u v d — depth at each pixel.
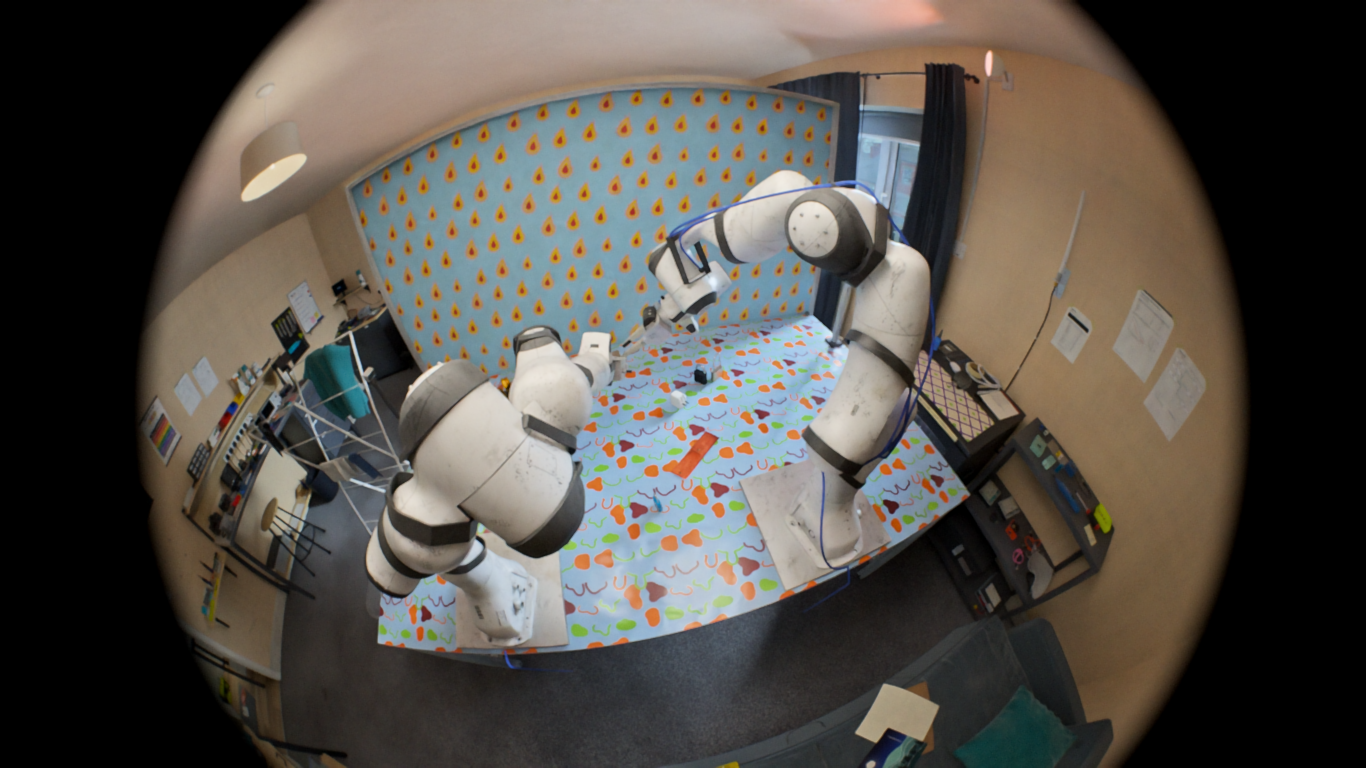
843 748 0.546
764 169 0.935
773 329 1.360
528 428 0.264
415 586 0.325
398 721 0.608
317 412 1.472
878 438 0.436
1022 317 0.894
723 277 0.711
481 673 0.982
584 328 1.210
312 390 1.421
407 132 1.302
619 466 0.880
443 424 0.206
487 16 0.402
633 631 0.568
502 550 0.676
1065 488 0.601
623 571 0.667
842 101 1.266
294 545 1.001
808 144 0.881
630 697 1.002
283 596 0.735
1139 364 0.322
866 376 0.406
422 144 0.513
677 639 1.206
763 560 0.677
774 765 0.545
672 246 0.594
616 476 0.856
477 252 0.862
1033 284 0.783
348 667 0.696
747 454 0.896
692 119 0.761
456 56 0.612
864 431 0.424
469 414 0.221
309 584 0.964
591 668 1.090
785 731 0.855
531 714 0.882
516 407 0.301
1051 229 0.587
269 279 0.946
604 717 0.922
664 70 1.814
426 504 0.214
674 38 1.109
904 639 1.066
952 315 1.321
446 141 0.557
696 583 0.646
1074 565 0.614
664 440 0.942
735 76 2.033
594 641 0.547
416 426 0.196
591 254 1.014
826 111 0.783
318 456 1.541
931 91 0.698
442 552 0.212
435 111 1.208
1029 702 0.332
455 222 0.758
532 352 0.422
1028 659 0.507
